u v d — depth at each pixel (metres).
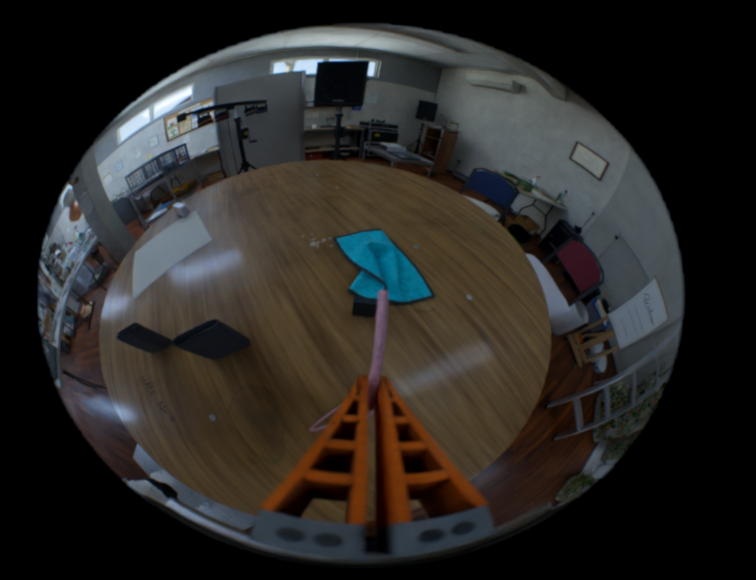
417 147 3.037
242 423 0.218
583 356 0.900
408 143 3.273
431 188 0.672
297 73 0.577
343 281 0.380
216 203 0.545
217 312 0.321
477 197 2.401
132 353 0.229
